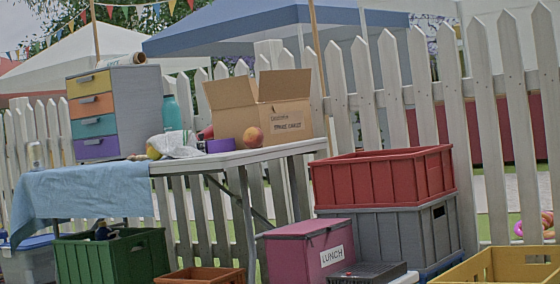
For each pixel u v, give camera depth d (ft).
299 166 9.770
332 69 9.276
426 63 8.469
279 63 9.775
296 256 7.105
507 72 7.874
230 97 8.433
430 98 8.492
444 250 7.843
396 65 8.714
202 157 7.748
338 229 7.429
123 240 9.224
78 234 10.177
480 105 8.118
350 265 7.547
